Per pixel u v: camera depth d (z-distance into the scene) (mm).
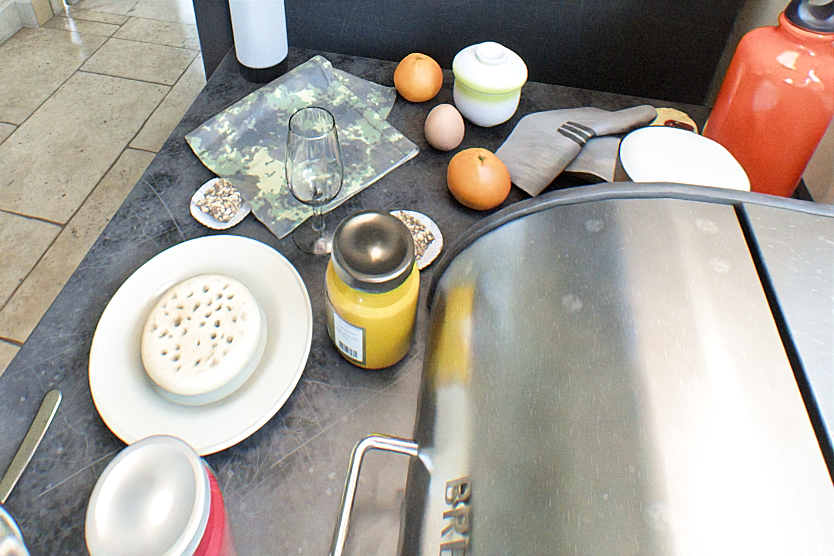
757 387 273
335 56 792
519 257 383
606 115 605
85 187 1783
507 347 341
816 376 272
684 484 250
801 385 409
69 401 441
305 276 522
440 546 291
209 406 427
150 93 2144
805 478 243
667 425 269
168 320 450
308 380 449
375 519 378
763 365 281
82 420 430
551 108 696
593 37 732
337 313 431
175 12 2603
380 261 416
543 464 281
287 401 437
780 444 254
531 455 287
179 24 2522
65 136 1969
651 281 326
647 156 440
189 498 304
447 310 415
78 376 456
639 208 367
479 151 572
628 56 732
